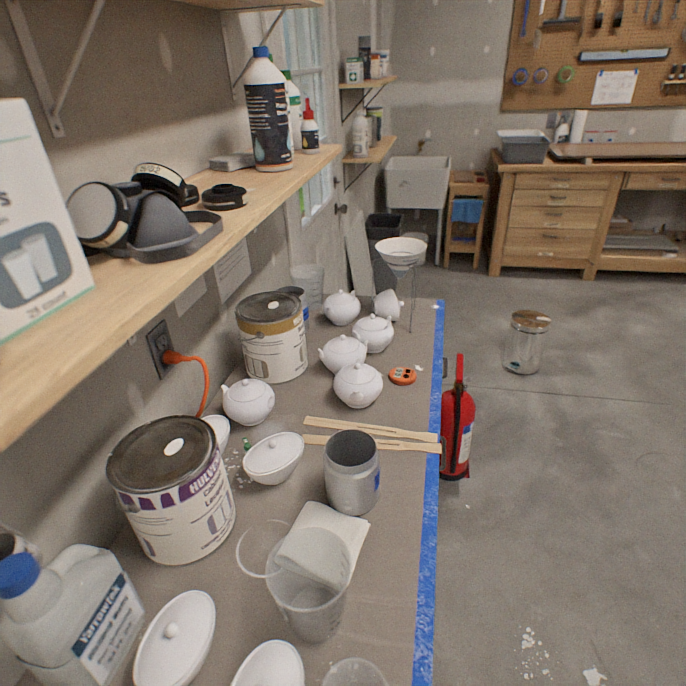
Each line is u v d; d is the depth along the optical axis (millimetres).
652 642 1408
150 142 863
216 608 685
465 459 1743
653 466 1992
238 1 946
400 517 805
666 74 3317
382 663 613
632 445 2102
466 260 4062
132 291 493
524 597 1541
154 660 561
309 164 1052
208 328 1143
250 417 980
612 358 2691
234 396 989
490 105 3677
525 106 3610
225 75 1131
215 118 1098
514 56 3448
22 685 610
